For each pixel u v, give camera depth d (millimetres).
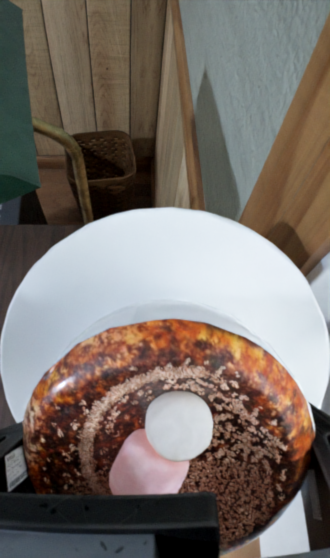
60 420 92
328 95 124
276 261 145
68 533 60
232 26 293
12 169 177
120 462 90
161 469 87
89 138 1314
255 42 237
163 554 64
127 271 156
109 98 1274
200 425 89
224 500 102
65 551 57
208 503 62
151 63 1151
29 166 189
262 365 91
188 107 518
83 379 89
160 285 158
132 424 100
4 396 451
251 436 99
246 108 265
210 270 155
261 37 225
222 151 342
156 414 89
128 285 158
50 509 63
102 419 94
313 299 147
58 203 1499
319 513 91
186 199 587
